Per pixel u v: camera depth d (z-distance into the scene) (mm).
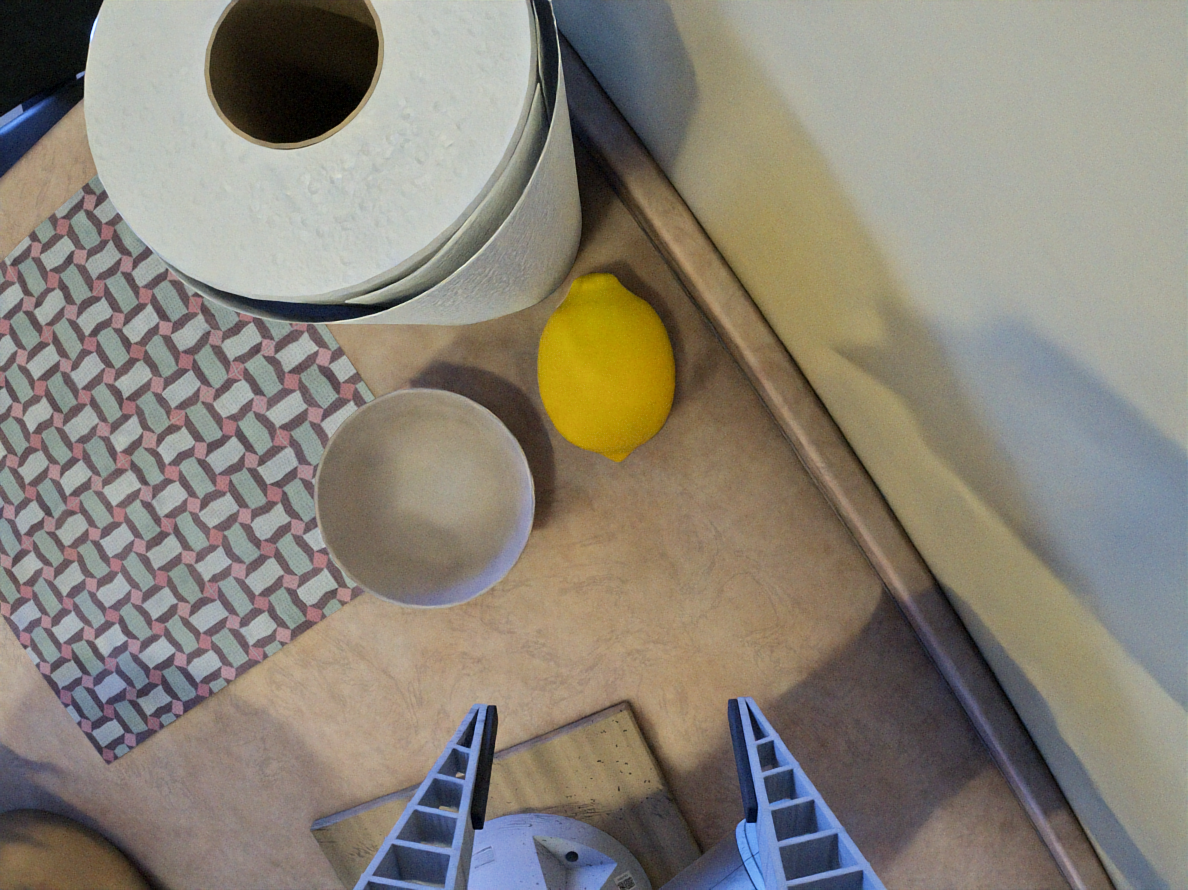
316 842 466
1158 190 93
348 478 408
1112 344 127
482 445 424
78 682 454
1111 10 80
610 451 395
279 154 187
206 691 454
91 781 463
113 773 462
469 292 243
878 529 403
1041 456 186
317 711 456
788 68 177
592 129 381
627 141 382
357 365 432
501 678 453
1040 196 120
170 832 467
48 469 439
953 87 123
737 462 438
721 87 228
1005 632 332
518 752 448
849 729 456
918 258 182
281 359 431
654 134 349
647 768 448
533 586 446
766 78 193
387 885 142
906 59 130
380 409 392
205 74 185
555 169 228
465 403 387
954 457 253
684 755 458
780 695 454
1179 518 138
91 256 424
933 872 468
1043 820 425
